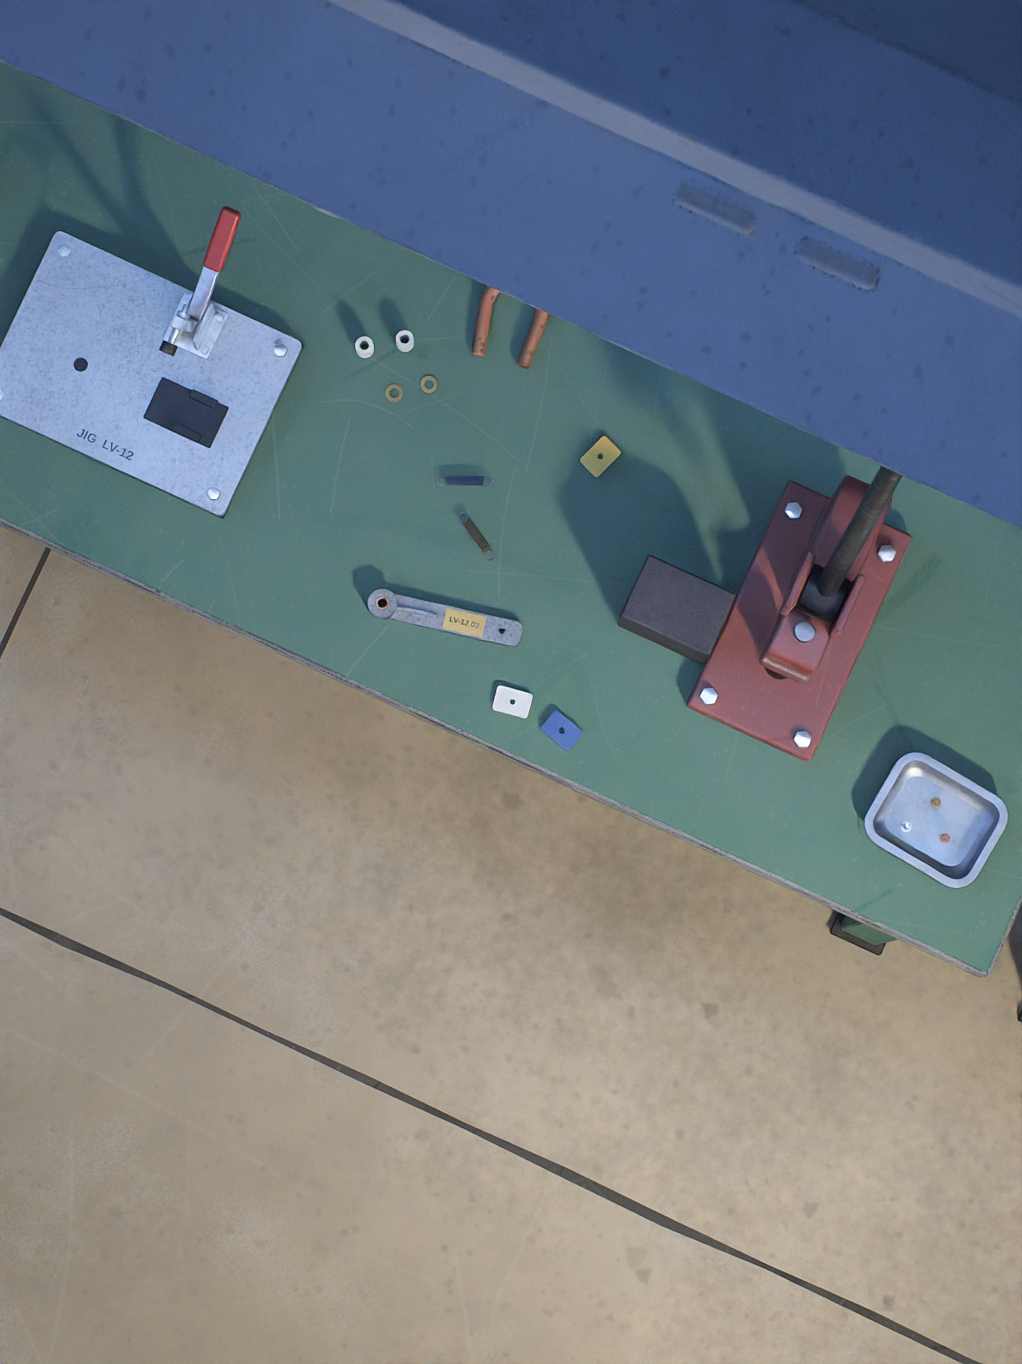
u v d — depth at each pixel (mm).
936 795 3371
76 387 3379
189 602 3379
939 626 3386
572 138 1575
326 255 3409
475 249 1606
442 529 3388
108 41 1603
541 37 1530
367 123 1593
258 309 3404
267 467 3391
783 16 1532
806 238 1571
